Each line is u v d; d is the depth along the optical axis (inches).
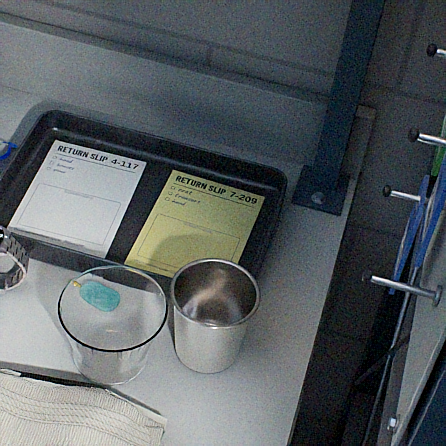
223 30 41.36
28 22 43.35
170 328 37.16
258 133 43.51
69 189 41.24
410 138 20.62
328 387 55.93
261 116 42.81
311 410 57.85
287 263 40.03
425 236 21.42
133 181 41.97
